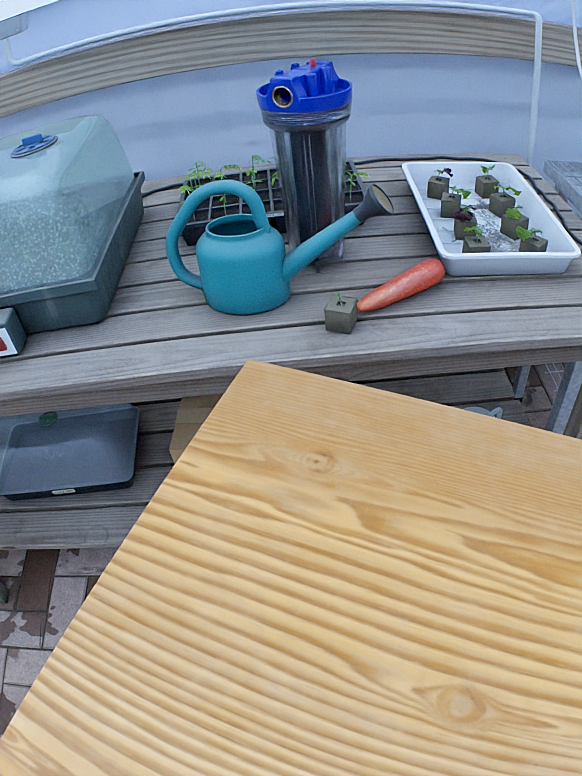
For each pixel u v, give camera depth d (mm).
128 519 1253
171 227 768
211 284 792
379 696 274
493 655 283
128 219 957
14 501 1307
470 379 1477
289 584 326
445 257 807
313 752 256
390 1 952
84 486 1260
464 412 408
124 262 936
